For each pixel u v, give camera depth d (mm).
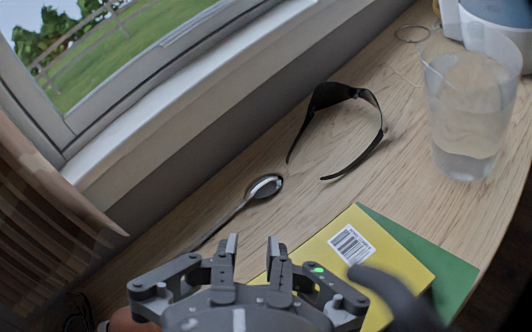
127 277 383
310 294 167
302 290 169
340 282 148
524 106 254
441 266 187
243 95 441
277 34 407
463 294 156
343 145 389
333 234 243
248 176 431
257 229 355
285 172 404
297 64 486
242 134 481
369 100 393
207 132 447
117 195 395
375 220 255
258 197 378
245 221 373
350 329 123
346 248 226
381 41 528
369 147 351
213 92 414
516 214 650
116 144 354
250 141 495
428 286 174
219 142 465
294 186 379
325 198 342
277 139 461
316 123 446
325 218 322
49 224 287
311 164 392
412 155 320
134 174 398
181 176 452
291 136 451
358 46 548
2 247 245
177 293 157
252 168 439
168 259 379
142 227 449
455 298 159
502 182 222
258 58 430
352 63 518
